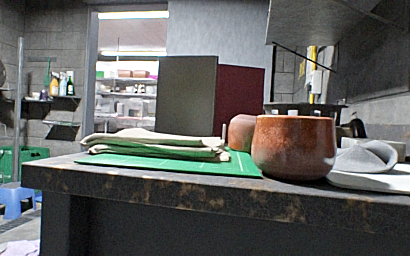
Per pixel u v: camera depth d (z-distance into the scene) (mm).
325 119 271
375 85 734
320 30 985
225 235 302
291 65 2384
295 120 268
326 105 765
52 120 2878
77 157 352
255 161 303
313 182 283
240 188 248
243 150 490
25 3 2965
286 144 268
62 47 2844
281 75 2402
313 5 784
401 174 338
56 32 2861
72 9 2816
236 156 432
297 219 238
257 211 245
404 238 266
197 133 704
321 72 1353
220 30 2453
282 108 803
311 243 284
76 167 288
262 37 2379
